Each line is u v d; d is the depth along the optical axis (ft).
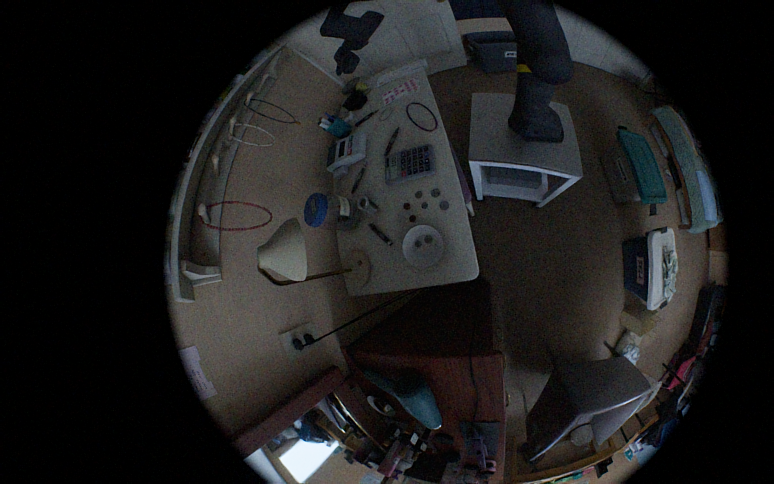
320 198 0.997
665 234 1.270
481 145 1.562
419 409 0.857
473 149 1.591
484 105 1.460
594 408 1.140
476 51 2.026
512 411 3.865
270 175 0.785
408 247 1.344
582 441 2.286
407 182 1.340
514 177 2.353
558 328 3.348
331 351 1.276
